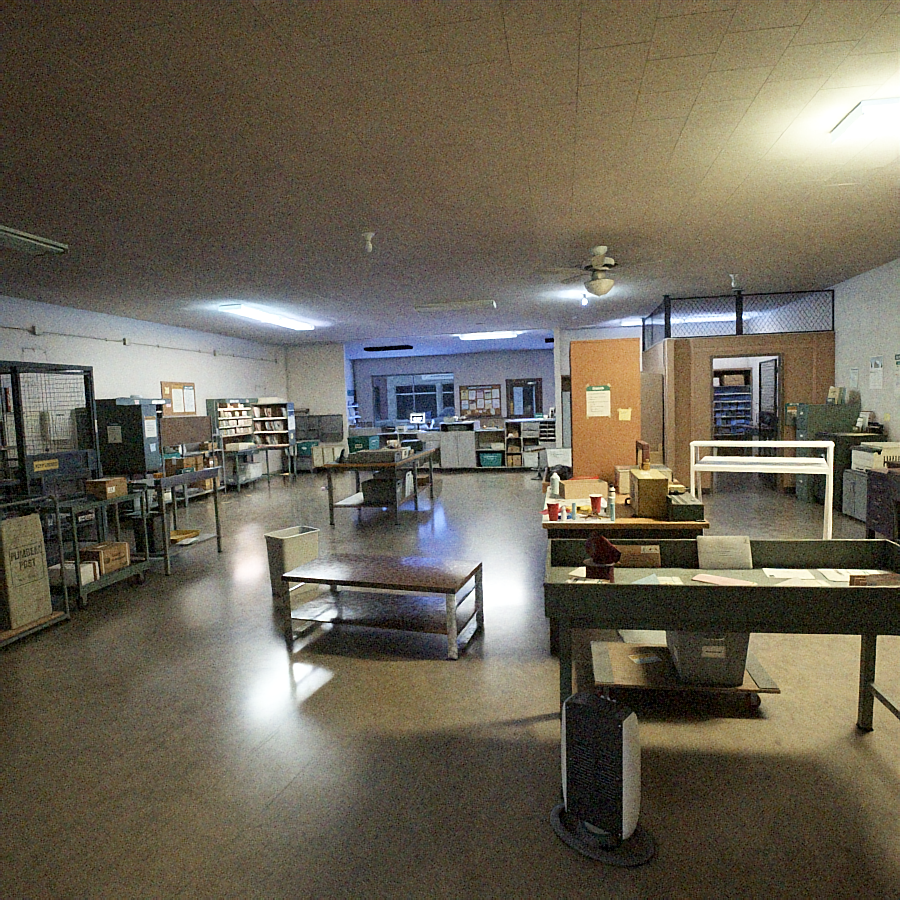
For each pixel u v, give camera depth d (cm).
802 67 262.4
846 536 592.0
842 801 208.7
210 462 1045.9
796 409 840.3
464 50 244.6
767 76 270.1
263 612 435.9
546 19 225.4
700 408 868.1
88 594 491.3
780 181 409.1
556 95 284.4
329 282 700.6
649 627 208.5
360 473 1319.4
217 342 1129.2
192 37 226.9
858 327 758.4
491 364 1791.7
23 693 315.0
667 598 203.5
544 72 263.5
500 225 497.5
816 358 832.5
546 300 885.6
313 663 345.6
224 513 865.1
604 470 479.6
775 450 864.8
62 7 204.3
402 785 230.6
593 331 1274.3
